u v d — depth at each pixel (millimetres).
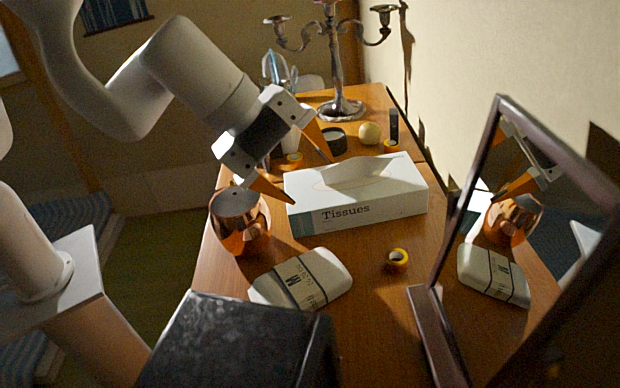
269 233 558
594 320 265
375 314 456
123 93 375
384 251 540
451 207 370
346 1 1361
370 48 1232
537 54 307
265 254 569
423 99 715
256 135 422
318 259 512
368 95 995
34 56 1376
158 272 1596
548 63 293
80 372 1200
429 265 506
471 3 421
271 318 306
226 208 591
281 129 428
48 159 1700
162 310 1418
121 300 1480
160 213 1935
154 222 1898
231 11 1369
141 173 1788
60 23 331
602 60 225
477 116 472
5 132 507
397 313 452
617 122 221
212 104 395
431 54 616
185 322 311
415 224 576
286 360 272
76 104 367
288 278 489
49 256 563
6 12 1249
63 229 1776
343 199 570
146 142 1687
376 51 1132
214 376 266
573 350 296
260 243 546
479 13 406
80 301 543
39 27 339
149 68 367
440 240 540
